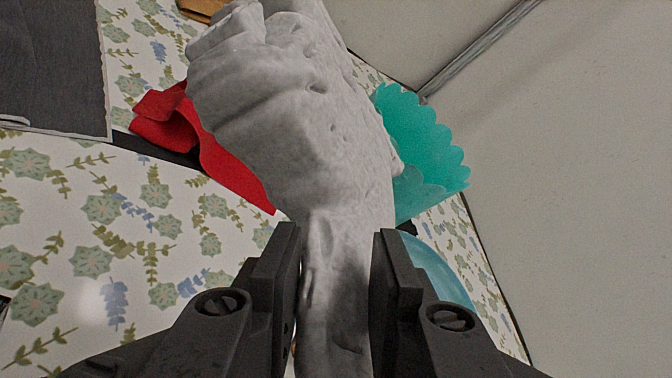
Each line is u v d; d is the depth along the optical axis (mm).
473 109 835
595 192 601
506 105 760
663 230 527
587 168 621
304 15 141
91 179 302
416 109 574
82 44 364
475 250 694
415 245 528
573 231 610
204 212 355
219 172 391
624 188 572
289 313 93
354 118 146
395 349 76
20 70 303
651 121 570
